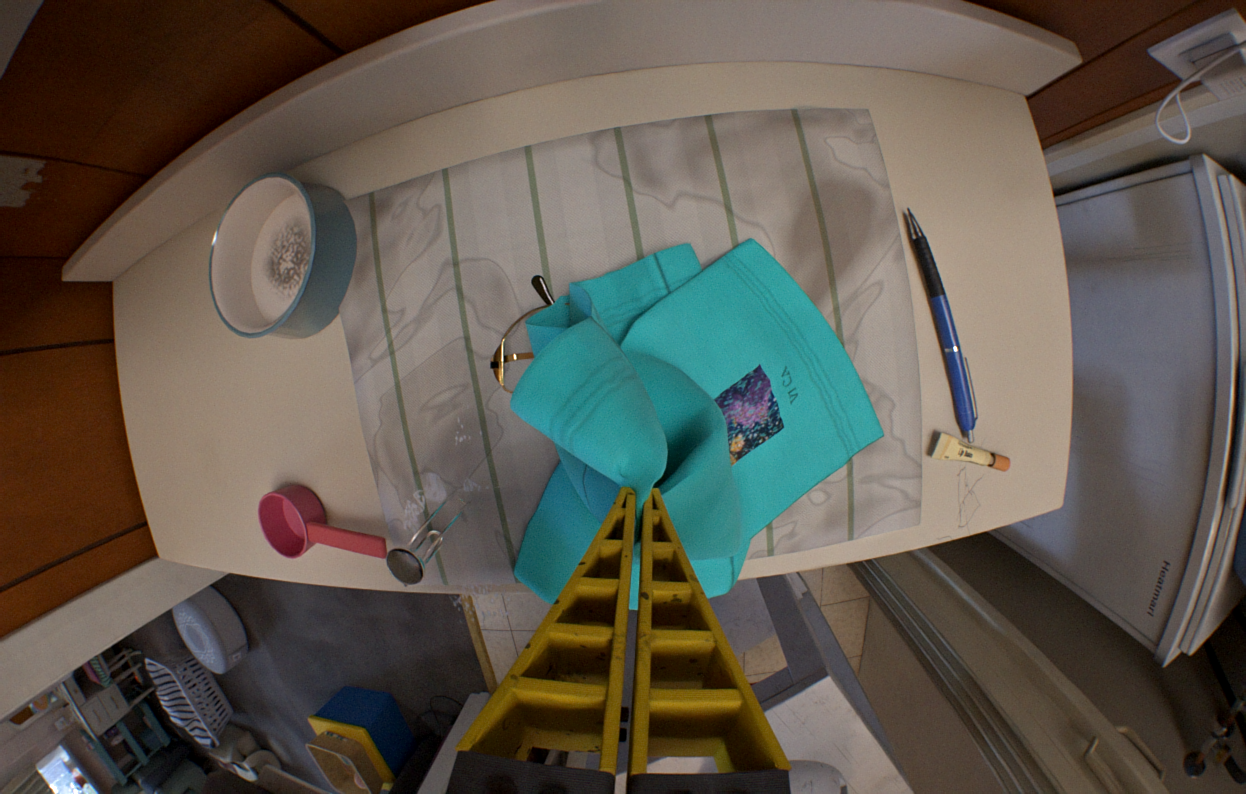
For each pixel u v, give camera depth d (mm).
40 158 97
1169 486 265
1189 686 202
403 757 1318
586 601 91
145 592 295
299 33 147
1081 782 188
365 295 249
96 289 270
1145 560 294
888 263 219
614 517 111
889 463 236
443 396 256
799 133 214
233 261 234
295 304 213
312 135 213
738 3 155
